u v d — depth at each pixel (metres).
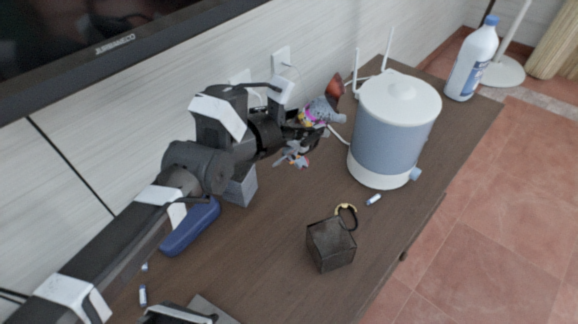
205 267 0.675
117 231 0.295
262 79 0.925
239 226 0.737
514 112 1.805
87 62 0.423
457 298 1.150
